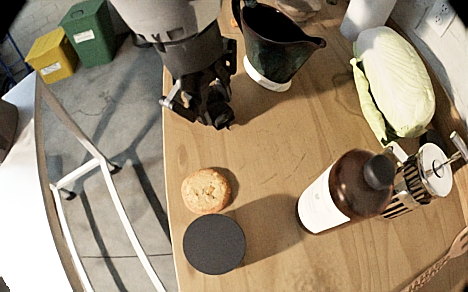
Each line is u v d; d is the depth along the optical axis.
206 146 0.371
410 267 0.298
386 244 0.317
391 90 0.315
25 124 0.414
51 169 1.209
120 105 1.443
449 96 0.374
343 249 0.314
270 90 0.428
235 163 0.362
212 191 0.333
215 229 0.288
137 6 0.145
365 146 0.393
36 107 0.452
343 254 0.310
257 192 0.345
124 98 1.469
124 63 1.617
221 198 0.330
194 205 0.323
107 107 1.432
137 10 0.149
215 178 0.341
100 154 1.020
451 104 0.364
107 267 1.016
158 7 0.149
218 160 0.362
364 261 0.305
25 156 0.379
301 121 0.404
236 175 0.354
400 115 0.315
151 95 1.488
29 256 0.292
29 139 0.398
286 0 0.475
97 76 1.554
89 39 1.332
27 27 1.231
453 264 0.293
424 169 0.212
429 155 0.221
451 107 0.366
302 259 0.306
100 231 1.094
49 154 1.251
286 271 0.298
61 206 0.934
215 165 0.358
